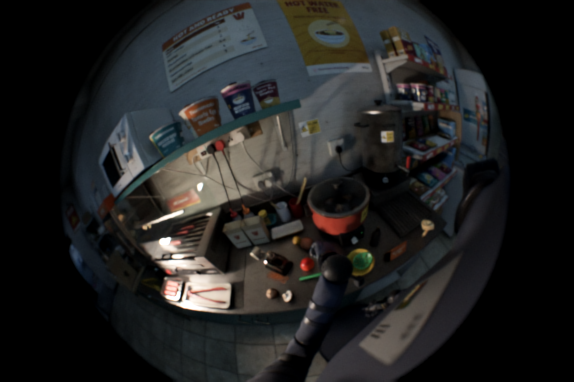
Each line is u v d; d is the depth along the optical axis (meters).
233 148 0.689
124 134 0.250
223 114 0.600
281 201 0.842
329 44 0.463
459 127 0.420
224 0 0.218
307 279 0.467
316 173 0.815
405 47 0.260
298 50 0.482
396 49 0.315
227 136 0.491
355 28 0.387
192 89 0.504
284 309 0.376
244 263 0.608
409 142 0.613
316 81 0.572
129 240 0.411
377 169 0.592
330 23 0.384
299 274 0.496
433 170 0.679
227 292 0.473
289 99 0.608
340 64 0.525
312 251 0.461
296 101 0.315
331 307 0.203
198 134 0.361
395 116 0.425
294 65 0.523
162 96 0.471
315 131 0.697
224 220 0.767
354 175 0.799
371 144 0.557
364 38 0.423
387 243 0.462
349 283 0.394
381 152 0.535
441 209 0.801
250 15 0.330
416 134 0.710
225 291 0.479
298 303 0.387
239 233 0.645
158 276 0.502
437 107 0.356
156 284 0.497
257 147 0.704
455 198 0.640
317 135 0.709
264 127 0.661
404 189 0.616
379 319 0.104
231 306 0.409
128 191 0.346
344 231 0.507
